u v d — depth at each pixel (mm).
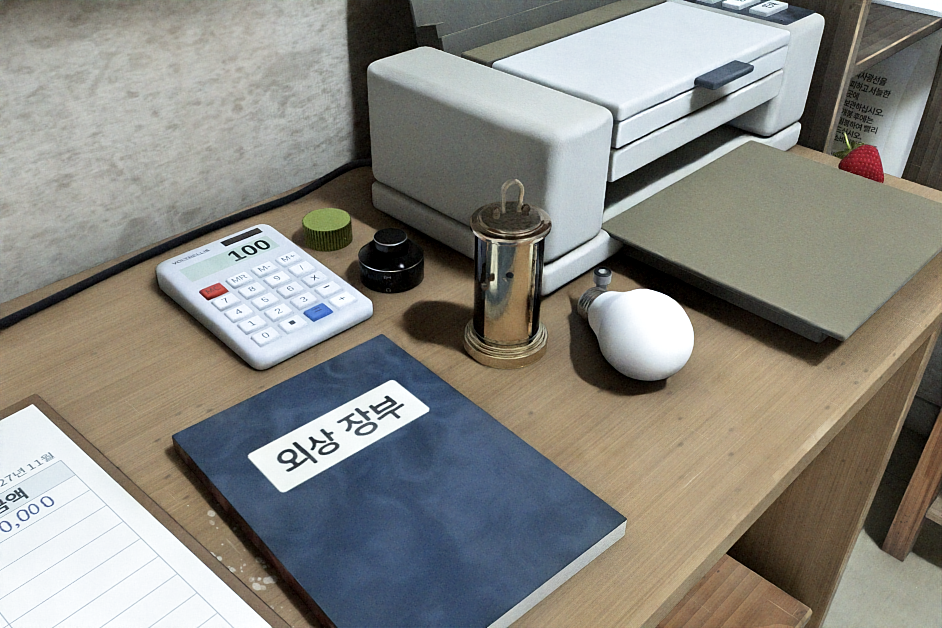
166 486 501
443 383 555
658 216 700
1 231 643
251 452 504
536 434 538
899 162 1291
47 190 655
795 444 532
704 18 784
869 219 698
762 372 589
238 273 653
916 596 1314
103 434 535
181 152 722
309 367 590
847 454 966
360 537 454
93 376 580
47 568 448
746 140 823
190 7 675
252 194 792
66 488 493
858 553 1379
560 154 587
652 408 558
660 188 742
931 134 1346
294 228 742
